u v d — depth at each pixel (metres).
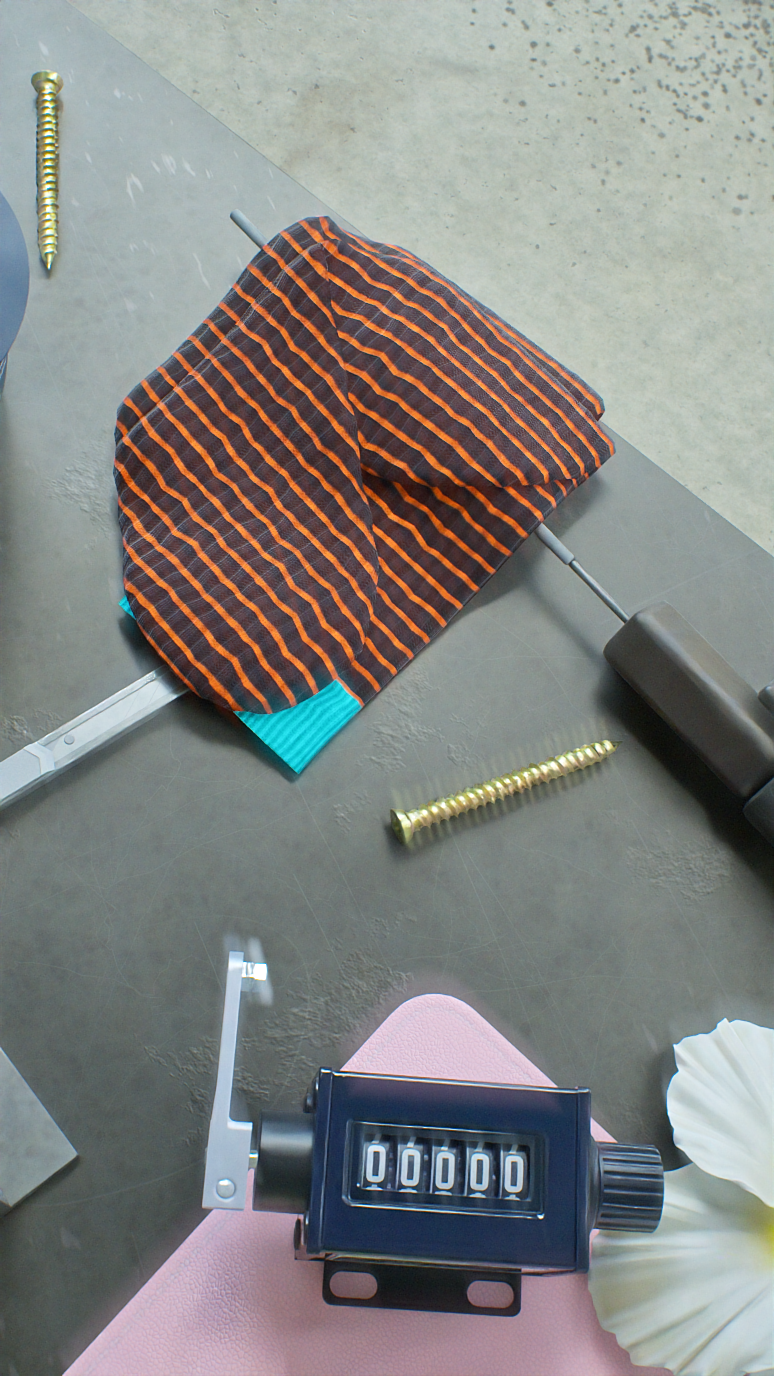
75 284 0.508
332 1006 0.433
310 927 0.440
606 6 1.631
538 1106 0.382
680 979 0.446
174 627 0.453
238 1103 0.421
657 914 0.452
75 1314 0.399
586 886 0.453
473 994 0.438
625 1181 0.383
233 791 0.452
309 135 1.532
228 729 0.459
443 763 0.462
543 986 0.441
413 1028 0.429
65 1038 0.423
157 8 1.569
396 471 0.470
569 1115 0.382
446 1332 0.402
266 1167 0.375
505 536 0.472
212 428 0.474
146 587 0.458
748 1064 0.424
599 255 1.516
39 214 0.510
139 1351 0.393
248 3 1.583
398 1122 0.377
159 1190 0.411
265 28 1.574
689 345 1.489
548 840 0.457
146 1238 0.407
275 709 0.452
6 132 0.526
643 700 0.476
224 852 0.446
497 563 0.474
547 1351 0.403
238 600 0.455
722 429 1.460
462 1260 0.368
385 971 0.438
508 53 1.595
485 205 1.524
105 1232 0.406
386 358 0.474
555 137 1.562
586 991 0.442
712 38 1.630
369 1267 0.404
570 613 0.484
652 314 1.498
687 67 1.613
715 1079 0.424
